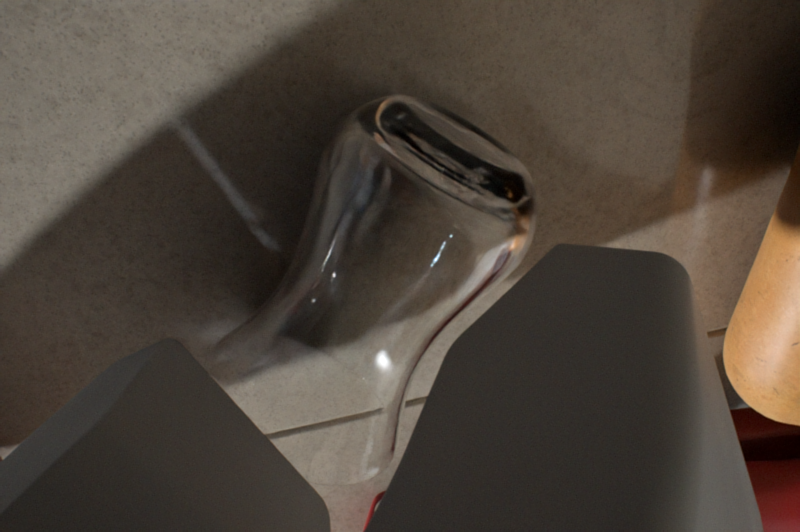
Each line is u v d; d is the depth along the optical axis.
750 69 0.176
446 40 0.159
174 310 0.188
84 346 0.190
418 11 0.154
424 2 0.153
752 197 0.199
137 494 0.099
